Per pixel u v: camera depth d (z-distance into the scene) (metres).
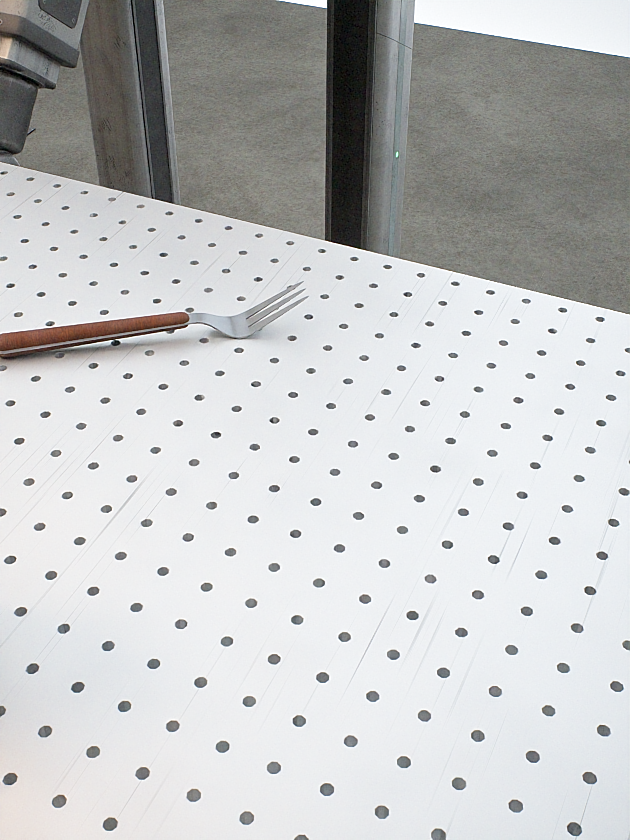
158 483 0.609
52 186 0.857
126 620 0.537
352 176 1.377
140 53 1.438
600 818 0.459
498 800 0.465
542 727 0.492
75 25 0.988
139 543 0.575
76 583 0.554
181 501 0.598
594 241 2.275
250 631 0.532
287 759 0.479
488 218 2.343
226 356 0.695
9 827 0.455
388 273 0.767
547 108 2.743
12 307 0.735
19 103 0.964
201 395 0.667
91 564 0.564
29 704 0.500
